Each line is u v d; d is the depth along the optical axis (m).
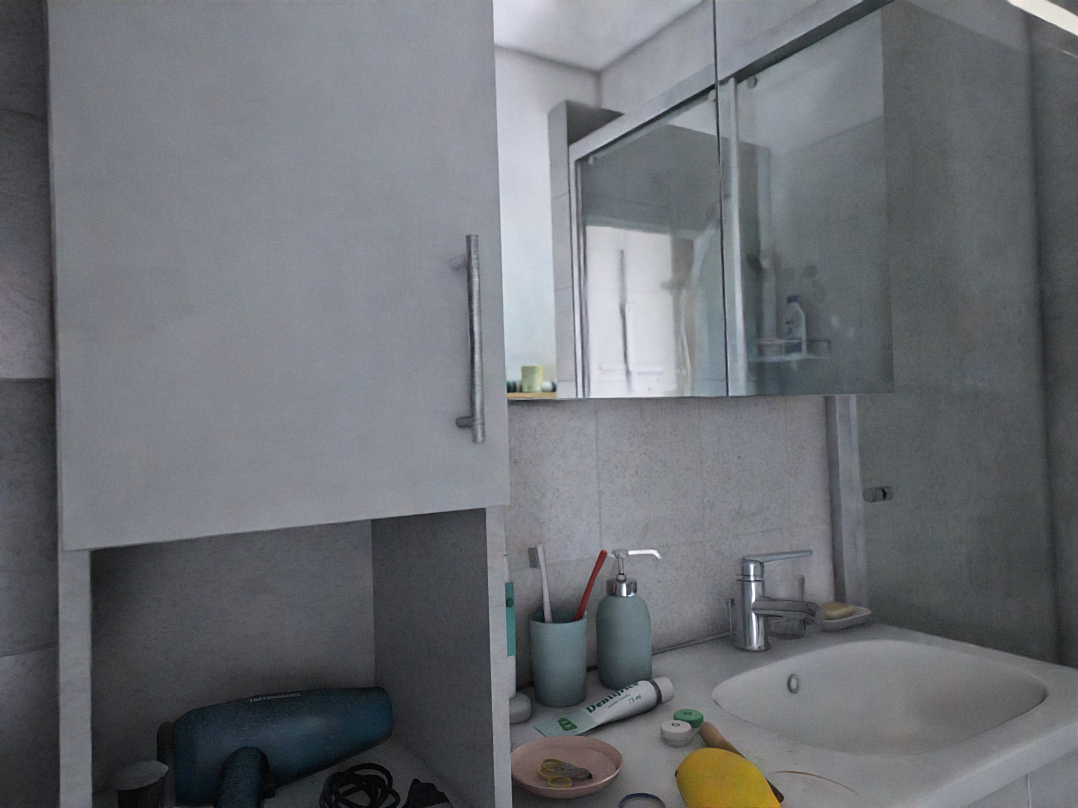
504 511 0.977
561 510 1.025
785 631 1.186
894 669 1.117
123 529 0.474
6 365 0.702
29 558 0.706
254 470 0.517
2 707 0.692
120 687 0.733
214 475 0.503
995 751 0.759
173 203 0.496
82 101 0.471
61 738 0.469
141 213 0.486
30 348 0.712
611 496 1.072
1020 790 0.788
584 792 0.665
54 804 0.711
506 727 0.634
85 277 0.468
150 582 0.749
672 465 1.136
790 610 1.038
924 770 0.723
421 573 0.749
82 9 0.474
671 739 0.787
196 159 0.504
